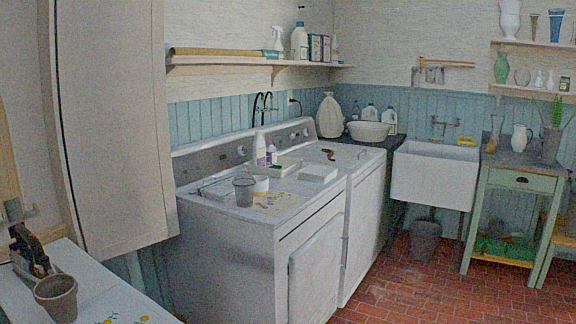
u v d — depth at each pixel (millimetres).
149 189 1250
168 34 1437
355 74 2943
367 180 1952
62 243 1009
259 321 1330
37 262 743
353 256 1949
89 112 1022
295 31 2180
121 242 1188
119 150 1131
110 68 1045
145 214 1253
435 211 2831
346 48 2926
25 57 896
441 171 2165
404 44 2642
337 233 1625
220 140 1715
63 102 944
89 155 1049
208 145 1639
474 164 2030
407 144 2659
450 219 2771
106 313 701
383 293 2118
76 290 650
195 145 1580
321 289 1561
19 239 815
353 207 1795
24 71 903
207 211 1326
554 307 1717
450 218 2771
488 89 2344
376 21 2716
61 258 916
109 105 1072
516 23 1962
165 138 1260
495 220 2422
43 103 977
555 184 1765
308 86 2665
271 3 2074
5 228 904
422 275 2289
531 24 2036
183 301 1618
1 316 903
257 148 1695
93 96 1021
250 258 1258
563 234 1867
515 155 2093
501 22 2043
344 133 2811
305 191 1470
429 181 2227
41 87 965
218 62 1465
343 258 1857
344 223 1801
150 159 1231
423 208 2887
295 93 2505
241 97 1970
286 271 1289
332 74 2935
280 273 1249
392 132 2734
